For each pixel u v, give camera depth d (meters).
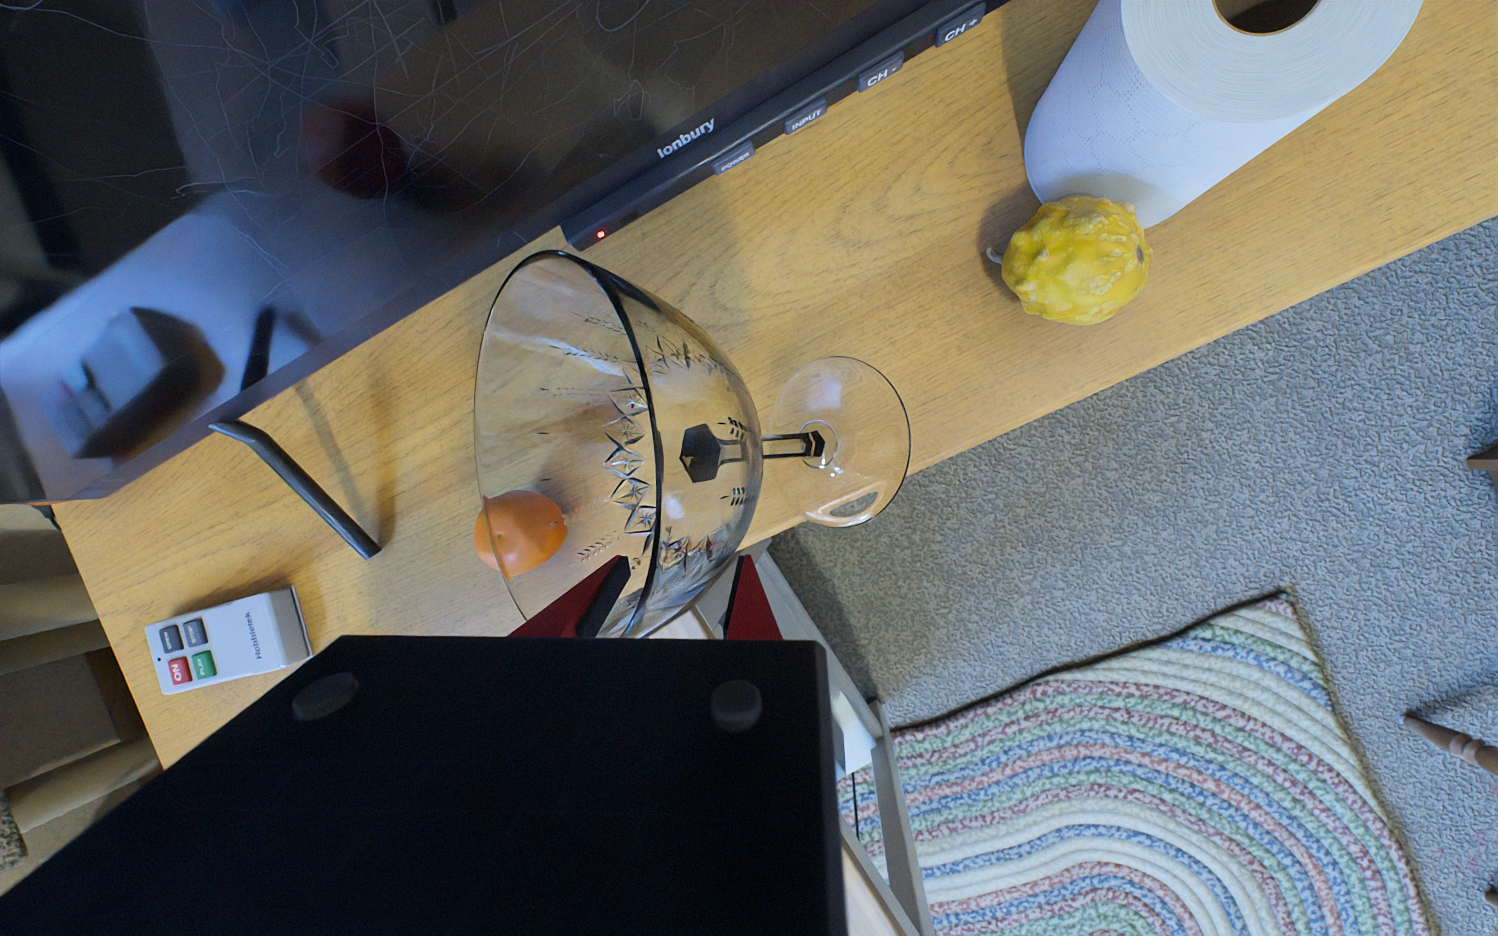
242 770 0.052
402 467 0.367
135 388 0.247
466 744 0.053
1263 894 0.795
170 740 0.415
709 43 0.205
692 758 0.051
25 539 0.810
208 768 0.052
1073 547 0.819
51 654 0.929
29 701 0.966
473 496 0.360
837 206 0.310
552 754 0.052
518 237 0.266
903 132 0.302
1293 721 0.771
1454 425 0.730
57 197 0.156
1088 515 0.813
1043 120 0.266
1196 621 0.797
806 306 0.316
